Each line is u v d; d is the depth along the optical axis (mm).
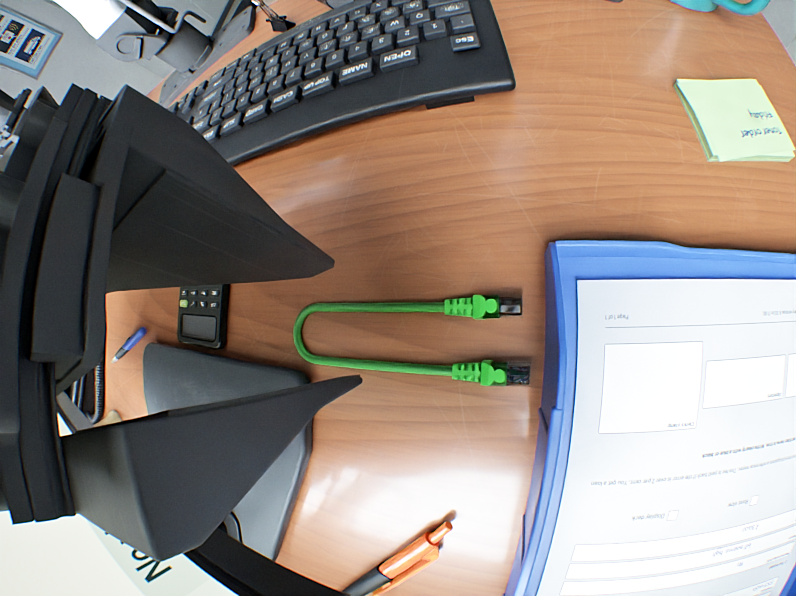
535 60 155
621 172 134
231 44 289
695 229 115
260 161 240
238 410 53
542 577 121
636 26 123
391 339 180
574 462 126
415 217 181
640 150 129
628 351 121
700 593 73
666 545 95
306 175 217
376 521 174
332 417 192
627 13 125
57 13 795
